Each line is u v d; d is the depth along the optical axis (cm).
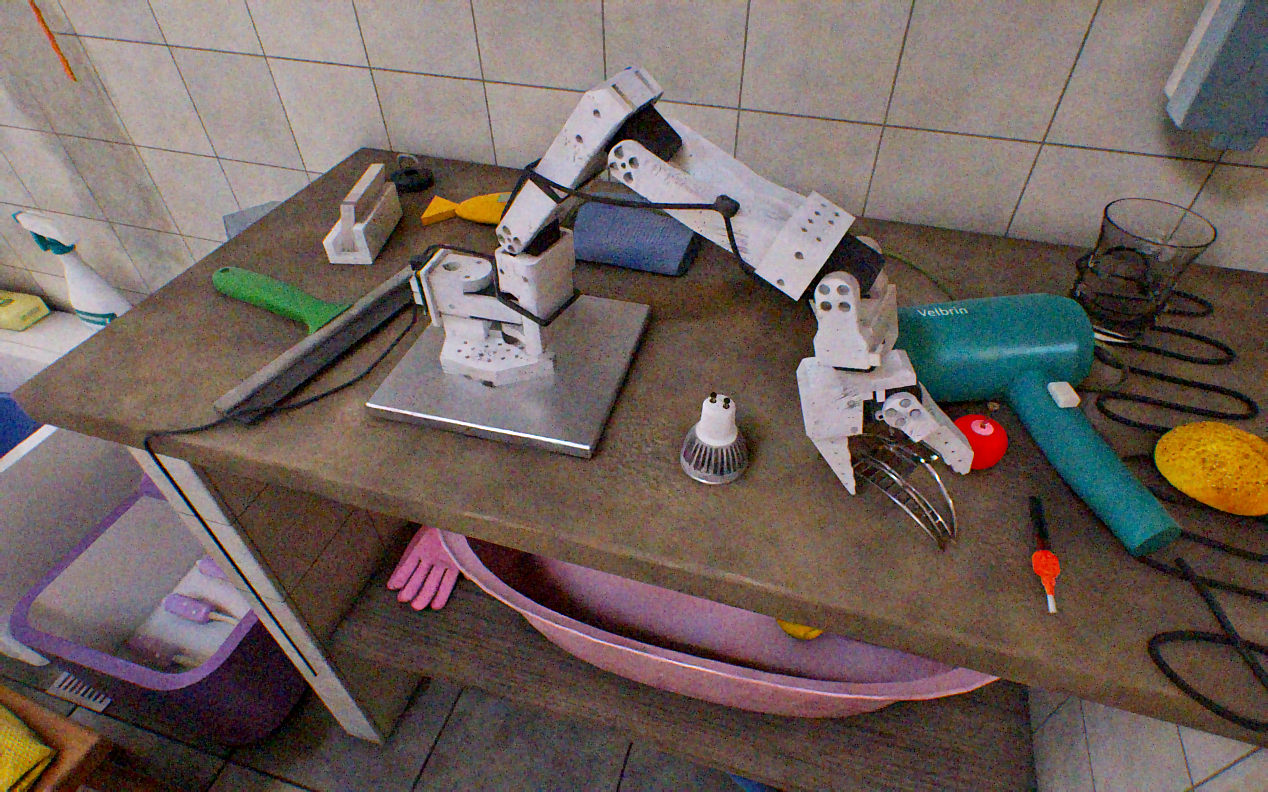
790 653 88.4
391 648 89.4
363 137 89.1
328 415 53.4
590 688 85.6
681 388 55.7
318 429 52.3
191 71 90.0
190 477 65.0
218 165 99.7
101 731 113.1
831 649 88.8
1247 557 43.8
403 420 52.4
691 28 68.9
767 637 90.0
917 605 41.5
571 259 50.2
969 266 68.9
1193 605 41.5
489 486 48.2
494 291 52.1
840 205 76.6
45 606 102.3
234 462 51.7
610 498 47.5
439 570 96.4
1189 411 53.5
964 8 61.2
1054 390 47.8
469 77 79.3
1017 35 61.4
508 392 53.3
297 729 113.3
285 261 69.5
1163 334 60.9
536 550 47.4
